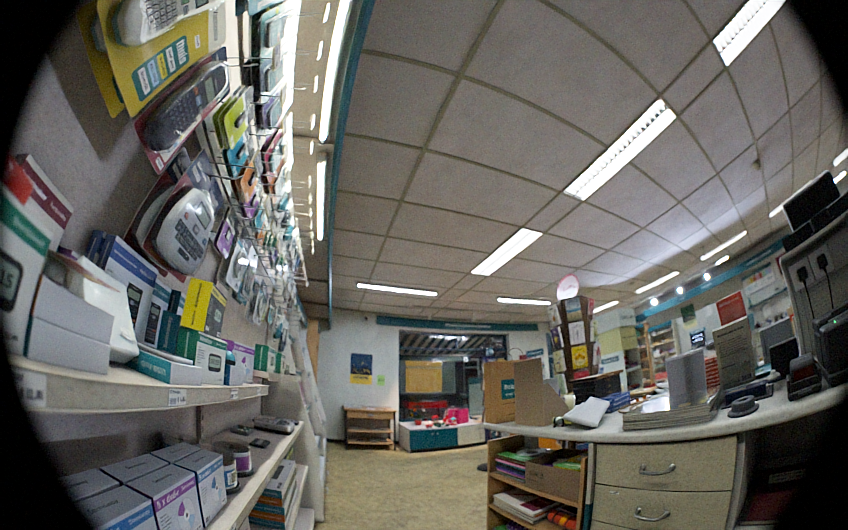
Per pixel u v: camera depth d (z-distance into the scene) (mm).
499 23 947
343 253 3075
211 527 179
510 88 1300
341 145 1301
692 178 1720
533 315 5935
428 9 896
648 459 408
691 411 362
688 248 3046
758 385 252
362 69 1185
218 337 475
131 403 126
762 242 2730
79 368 73
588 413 744
